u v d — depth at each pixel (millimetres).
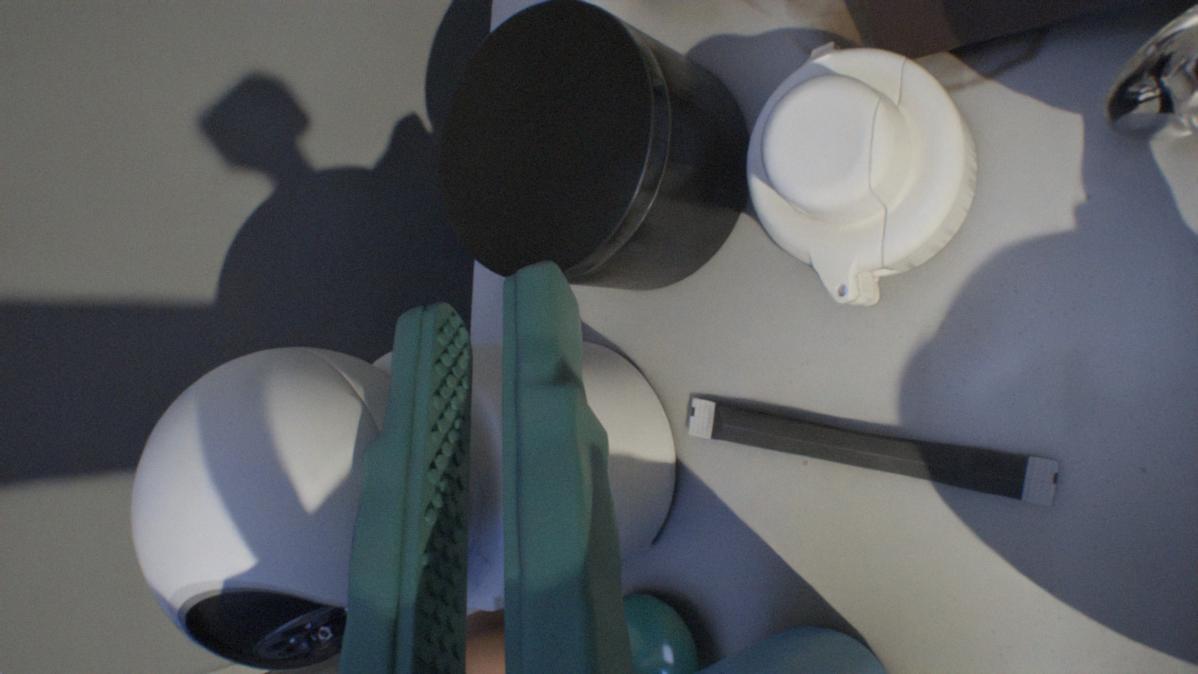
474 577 192
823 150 169
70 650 239
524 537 114
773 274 225
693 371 243
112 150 240
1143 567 161
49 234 226
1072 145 171
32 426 227
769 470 227
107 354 247
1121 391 166
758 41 225
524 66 207
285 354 168
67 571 238
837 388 213
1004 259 183
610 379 235
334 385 161
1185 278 155
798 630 210
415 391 145
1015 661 181
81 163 232
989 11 170
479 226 219
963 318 191
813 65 189
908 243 177
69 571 239
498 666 250
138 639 261
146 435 261
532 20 205
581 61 194
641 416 234
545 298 146
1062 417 175
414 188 352
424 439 136
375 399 165
